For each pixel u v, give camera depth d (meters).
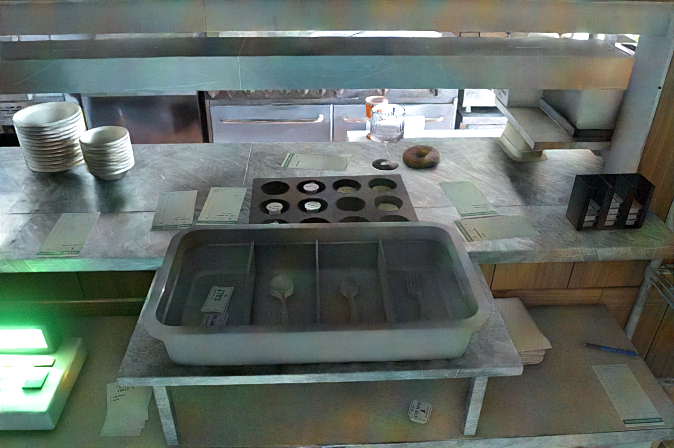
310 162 1.445
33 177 1.363
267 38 1.111
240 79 1.019
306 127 3.379
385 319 0.954
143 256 1.079
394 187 1.286
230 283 1.035
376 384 1.189
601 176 1.174
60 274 1.307
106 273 1.312
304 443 1.061
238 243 1.044
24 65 0.983
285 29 1.056
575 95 1.313
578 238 1.149
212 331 0.793
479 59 1.019
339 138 3.427
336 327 0.804
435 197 1.292
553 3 1.052
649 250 1.127
